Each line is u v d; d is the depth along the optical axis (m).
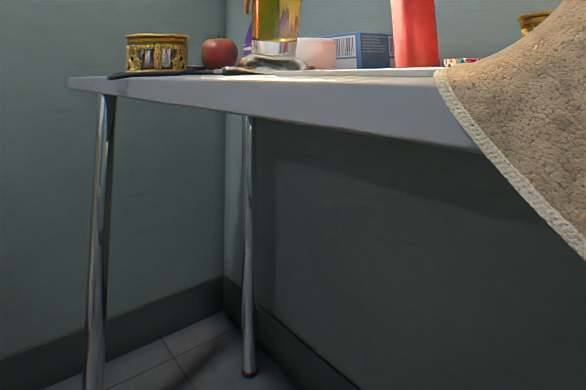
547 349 0.520
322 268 0.868
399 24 0.483
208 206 1.201
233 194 1.198
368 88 0.169
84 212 0.993
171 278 1.103
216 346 1.024
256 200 0.994
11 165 0.914
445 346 0.632
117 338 0.992
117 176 1.053
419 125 0.148
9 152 0.915
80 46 1.042
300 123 0.205
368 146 0.794
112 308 1.001
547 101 0.112
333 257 0.845
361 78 0.190
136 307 1.036
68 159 0.988
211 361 0.970
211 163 1.227
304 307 0.904
